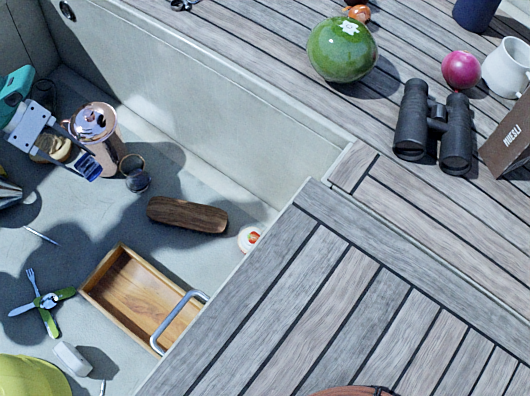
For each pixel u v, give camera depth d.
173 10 0.812
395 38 0.822
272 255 0.627
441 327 0.597
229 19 0.811
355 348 0.580
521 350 0.586
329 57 0.679
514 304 0.616
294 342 0.579
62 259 1.023
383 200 0.674
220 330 0.579
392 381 0.563
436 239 0.653
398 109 0.748
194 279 1.029
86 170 0.862
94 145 0.975
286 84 0.752
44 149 1.100
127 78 1.068
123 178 1.123
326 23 0.685
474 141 0.734
